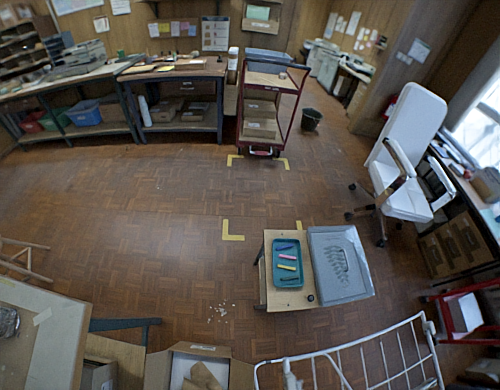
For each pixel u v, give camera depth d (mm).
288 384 242
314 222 1408
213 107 1932
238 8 1177
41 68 1160
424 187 1609
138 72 1101
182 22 1225
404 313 972
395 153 989
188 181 1508
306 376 736
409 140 1116
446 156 1138
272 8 1174
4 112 976
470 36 884
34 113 1436
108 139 1758
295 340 874
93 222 1140
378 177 1183
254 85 1154
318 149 2028
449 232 1020
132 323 548
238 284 1062
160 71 1134
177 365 607
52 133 1449
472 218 843
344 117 2786
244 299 1008
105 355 527
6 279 247
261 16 1219
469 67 1012
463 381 546
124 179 1435
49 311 248
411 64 1456
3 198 1038
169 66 1213
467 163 1186
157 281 992
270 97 2028
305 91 3300
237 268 1125
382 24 2094
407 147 1153
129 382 482
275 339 873
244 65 997
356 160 2024
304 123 2187
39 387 147
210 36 1385
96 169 1464
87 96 1664
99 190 1325
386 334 884
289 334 896
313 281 633
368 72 2474
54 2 721
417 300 1032
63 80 980
